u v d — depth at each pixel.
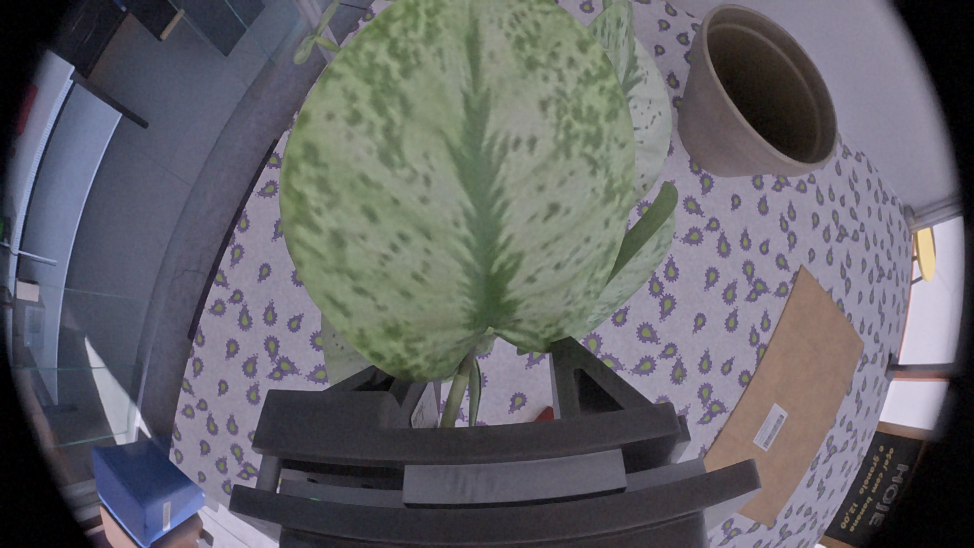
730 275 0.569
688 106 0.503
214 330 0.561
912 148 0.420
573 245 0.105
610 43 0.120
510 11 0.088
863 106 0.491
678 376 0.550
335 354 0.166
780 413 0.532
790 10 0.450
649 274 0.175
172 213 1.469
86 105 1.336
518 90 0.091
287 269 0.573
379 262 0.087
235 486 0.065
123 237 1.458
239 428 0.540
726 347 0.554
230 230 1.451
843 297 0.561
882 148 0.527
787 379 0.540
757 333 0.556
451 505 0.066
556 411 0.115
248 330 0.561
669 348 0.556
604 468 0.066
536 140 0.094
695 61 0.418
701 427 0.538
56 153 1.306
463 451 0.071
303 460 0.074
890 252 0.571
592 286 0.117
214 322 0.562
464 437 0.073
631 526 0.054
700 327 0.559
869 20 0.292
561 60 0.091
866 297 0.559
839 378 0.536
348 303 0.085
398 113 0.080
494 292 0.107
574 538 0.055
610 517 0.056
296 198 0.076
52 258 1.214
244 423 0.541
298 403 0.082
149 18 1.392
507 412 0.546
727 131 0.413
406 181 0.084
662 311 0.563
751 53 0.478
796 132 0.471
